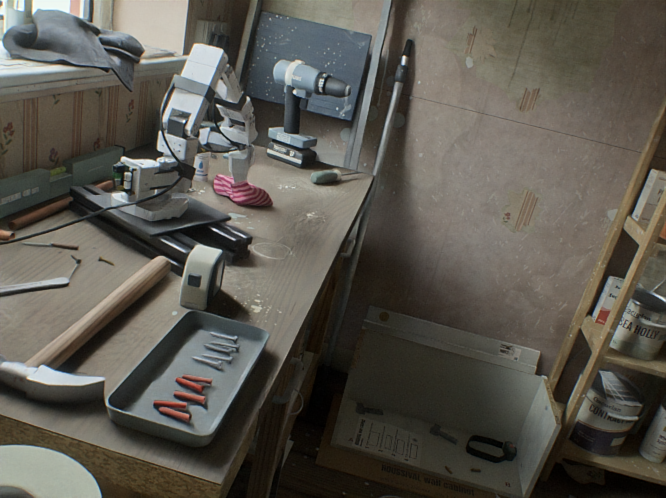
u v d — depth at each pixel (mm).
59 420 508
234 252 870
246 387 608
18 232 821
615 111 1645
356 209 1254
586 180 1726
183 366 613
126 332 653
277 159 1489
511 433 1866
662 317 1577
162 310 713
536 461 1638
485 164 1761
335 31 1622
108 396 518
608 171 1706
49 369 532
